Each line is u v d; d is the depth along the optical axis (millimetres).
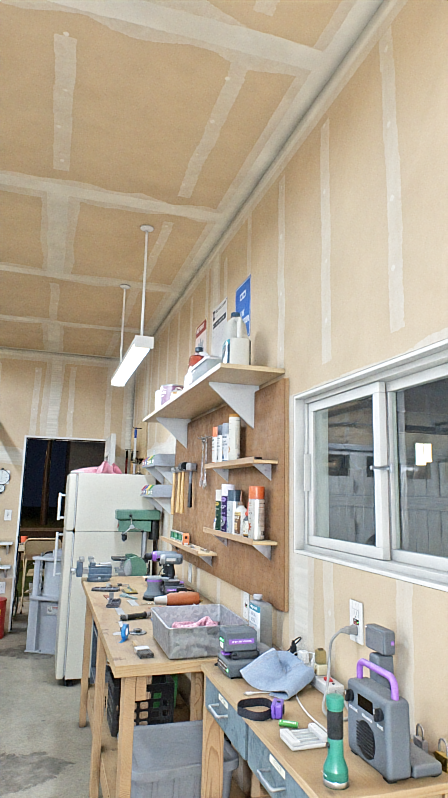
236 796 2312
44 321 5152
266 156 2556
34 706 3798
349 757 1246
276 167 2541
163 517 4400
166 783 2015
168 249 3561
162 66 2029
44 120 2342
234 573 2619
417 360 1505
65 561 4301
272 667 1768
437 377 1491
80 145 2506
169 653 1941
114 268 3885
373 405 1714
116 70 2054
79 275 4027
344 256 1860
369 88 1782
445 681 1257
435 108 1446
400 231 1558
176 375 4322
